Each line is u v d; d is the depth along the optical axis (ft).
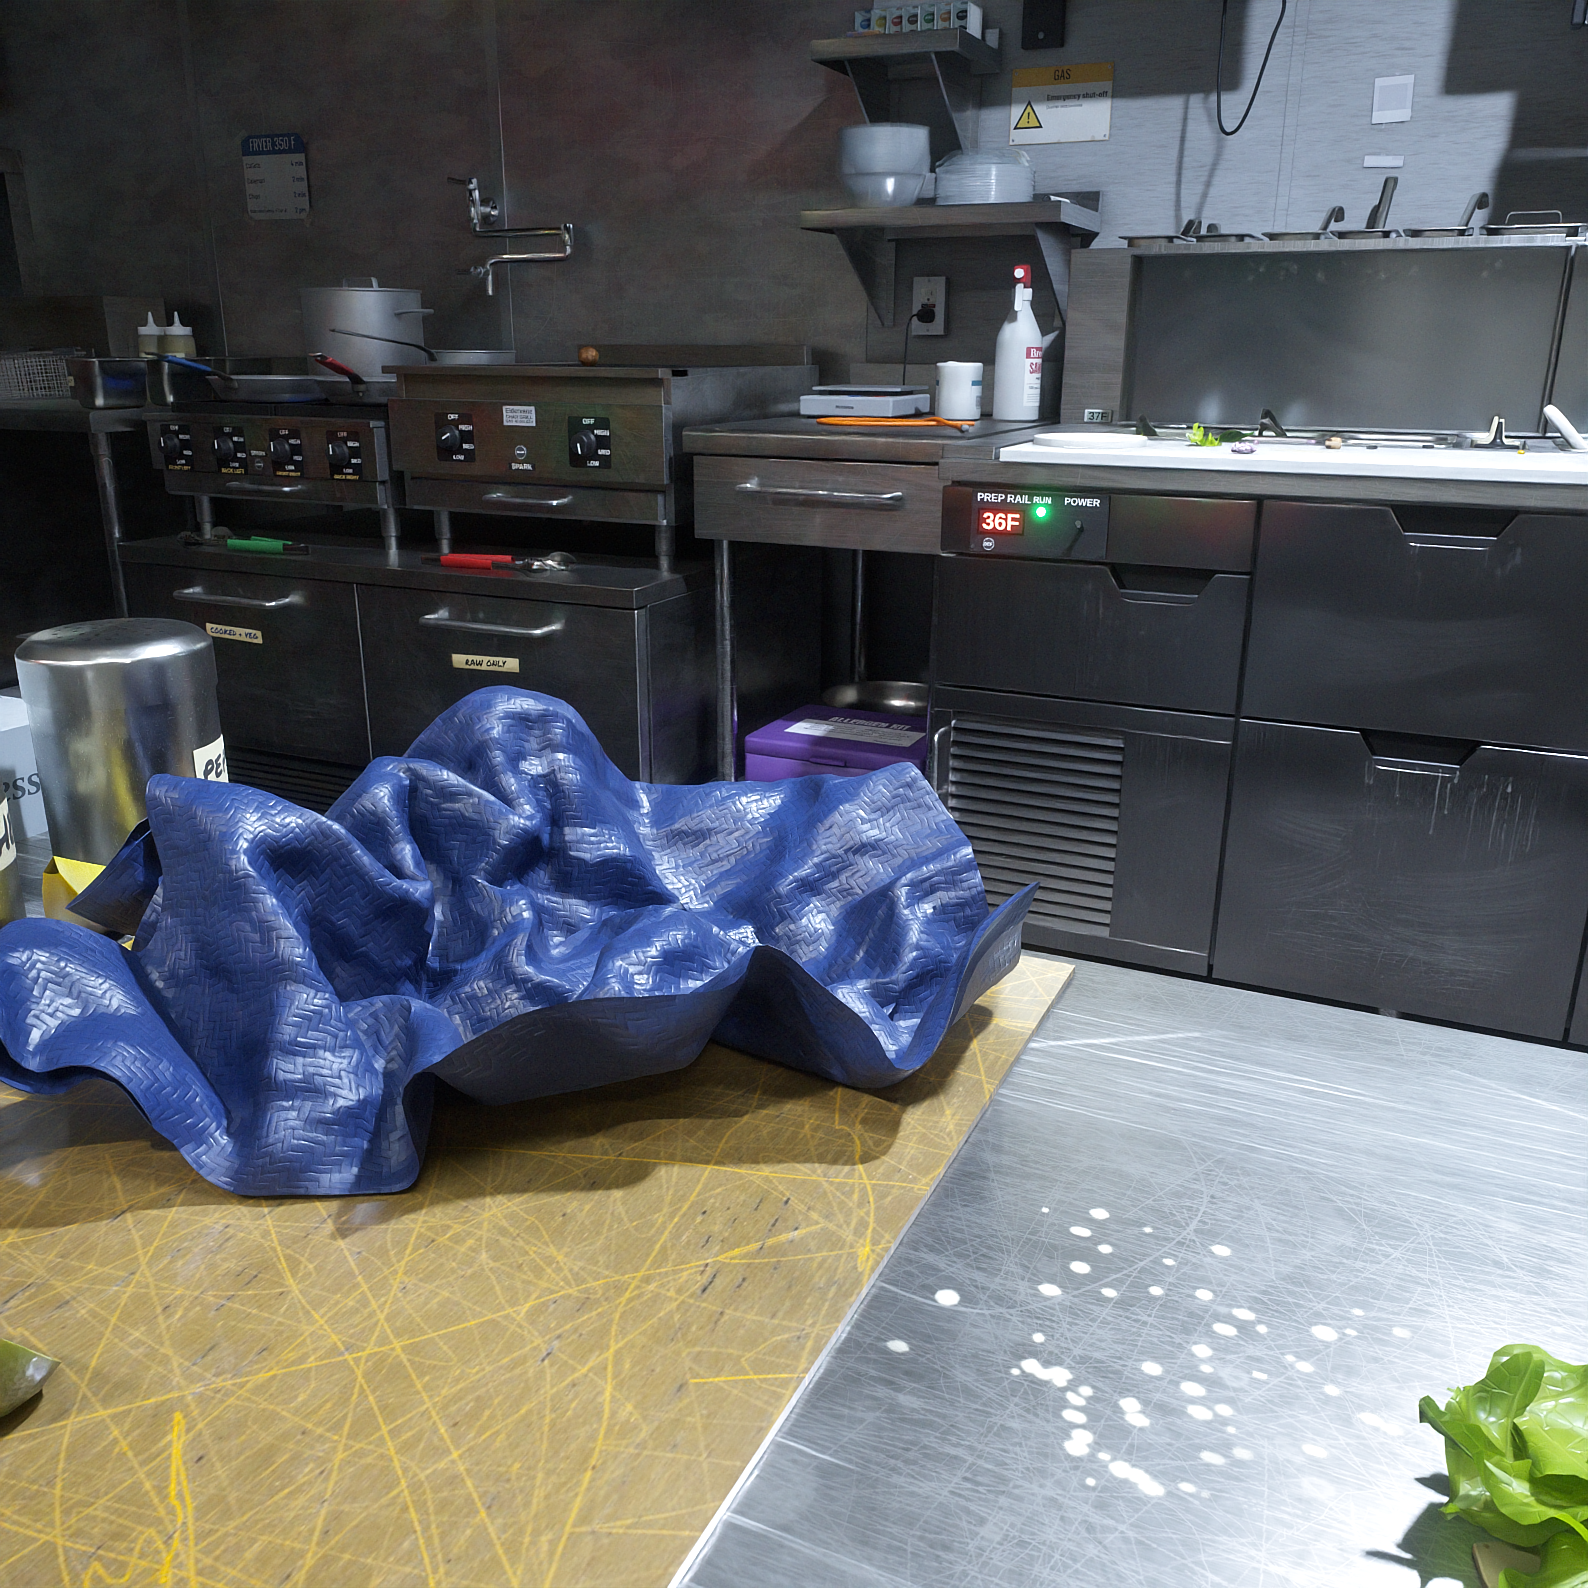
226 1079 1.222
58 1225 1.125
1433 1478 0.894
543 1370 0.969
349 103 11.137
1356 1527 0.857
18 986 1.166
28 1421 0.921
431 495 8.838
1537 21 7.749
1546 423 7.243
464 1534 0.835
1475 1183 1.210
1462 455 6.127
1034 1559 0.833
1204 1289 1.072
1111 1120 1.306
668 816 1.705
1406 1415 0.947
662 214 10.272
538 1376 0.963
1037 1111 1.320
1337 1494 0.881
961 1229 1.144
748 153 9.867
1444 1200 1.186
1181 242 8.294
